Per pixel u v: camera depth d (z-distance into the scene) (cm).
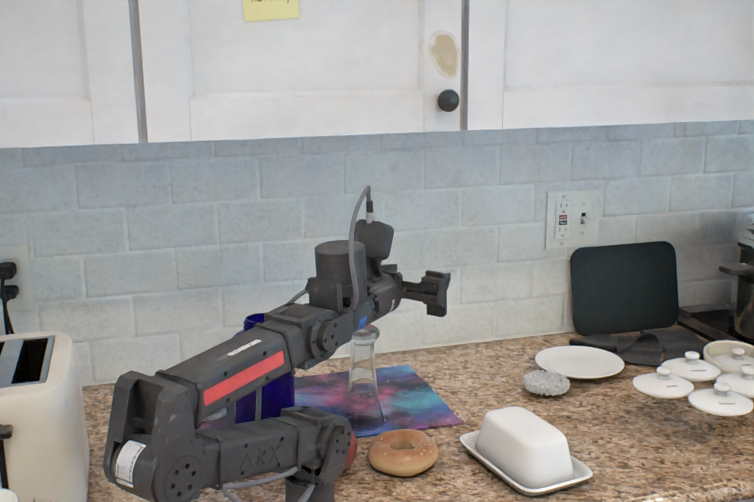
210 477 90.4
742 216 172.9
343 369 161.8
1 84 112.1
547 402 146.7
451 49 127.7
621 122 138.6
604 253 179.0
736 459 126.7
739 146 183.8
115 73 115.1
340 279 105.6
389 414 141.5
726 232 187.8
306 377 157.2
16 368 112.0
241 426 98.6
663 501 117.2
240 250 157.8
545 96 133.8
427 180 165.2
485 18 128.2
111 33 113.9
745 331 168.2
